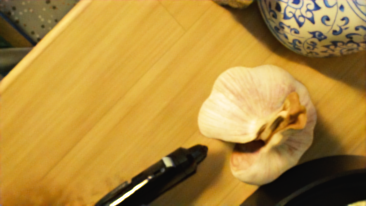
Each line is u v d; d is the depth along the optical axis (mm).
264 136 129
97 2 146
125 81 155
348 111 183
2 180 152
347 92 180
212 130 137
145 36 153
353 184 175
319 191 172
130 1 148
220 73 163
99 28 148
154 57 155
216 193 176
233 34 161
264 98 132
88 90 152
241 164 145
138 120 159
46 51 145
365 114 185
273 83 134
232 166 152
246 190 179
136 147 162
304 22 138
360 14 122
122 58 152
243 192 179
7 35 870
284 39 160
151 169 154
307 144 141
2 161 150
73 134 154
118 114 157
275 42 166
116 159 161
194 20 156
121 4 148
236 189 178
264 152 131
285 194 161
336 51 148
